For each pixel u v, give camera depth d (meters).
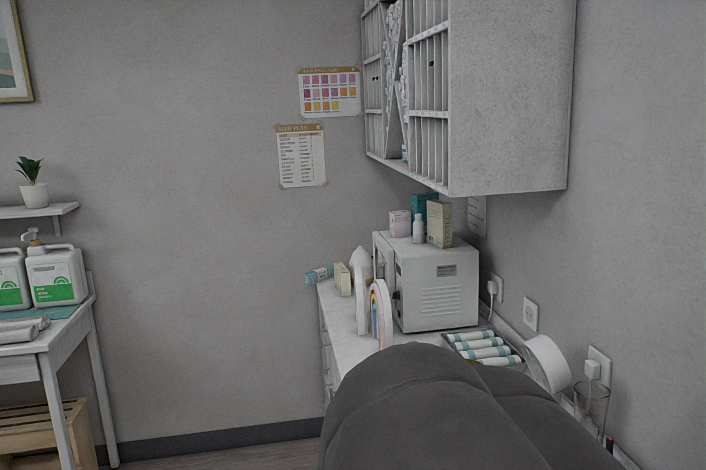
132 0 2.185
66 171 2.303
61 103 2.236
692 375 0.985
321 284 2.421
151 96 2.283
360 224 2.562
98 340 2.501
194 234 2.452
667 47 0.980
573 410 1.328
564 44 1.268
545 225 1.486
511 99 1.280
